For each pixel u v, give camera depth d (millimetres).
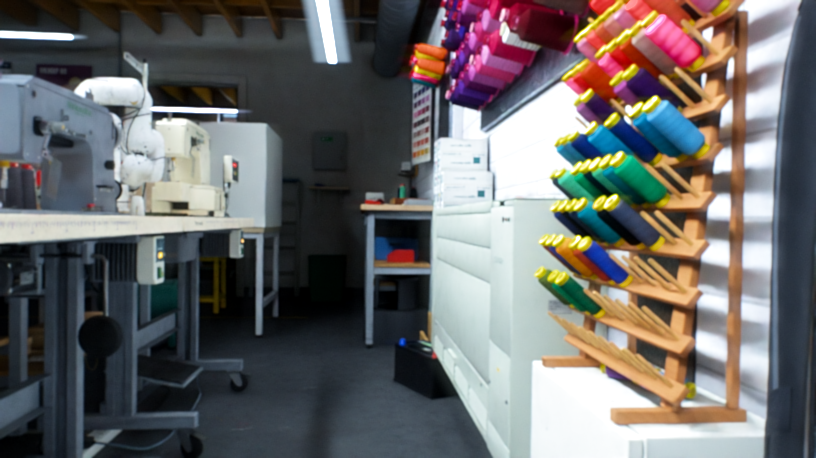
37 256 1255
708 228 860
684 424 706
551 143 1571
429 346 2732
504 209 1251
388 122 5775
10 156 1051
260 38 5659
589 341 898
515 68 1732
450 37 2226
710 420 710
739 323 714
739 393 716
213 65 5626
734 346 714
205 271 8301
